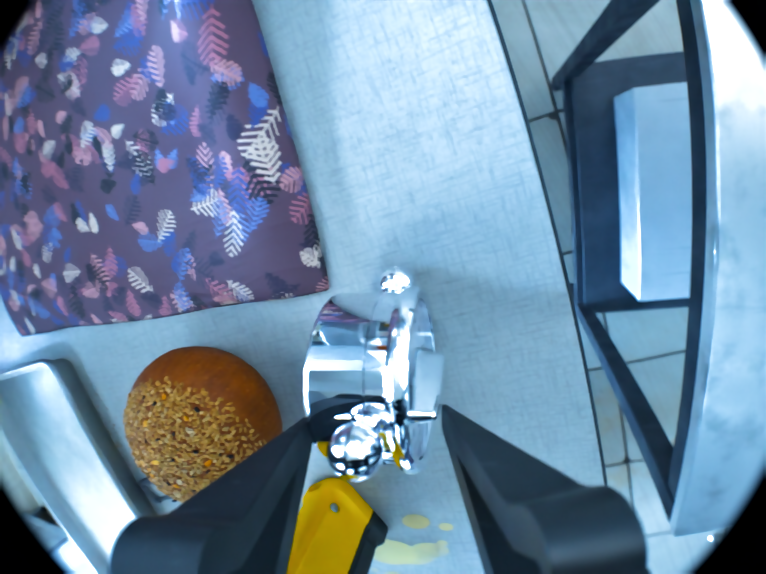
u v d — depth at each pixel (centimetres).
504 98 14.5
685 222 53.8
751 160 19.6
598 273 68.9
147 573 6.0
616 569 5.8
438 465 20.0
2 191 24.1
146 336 23.8
